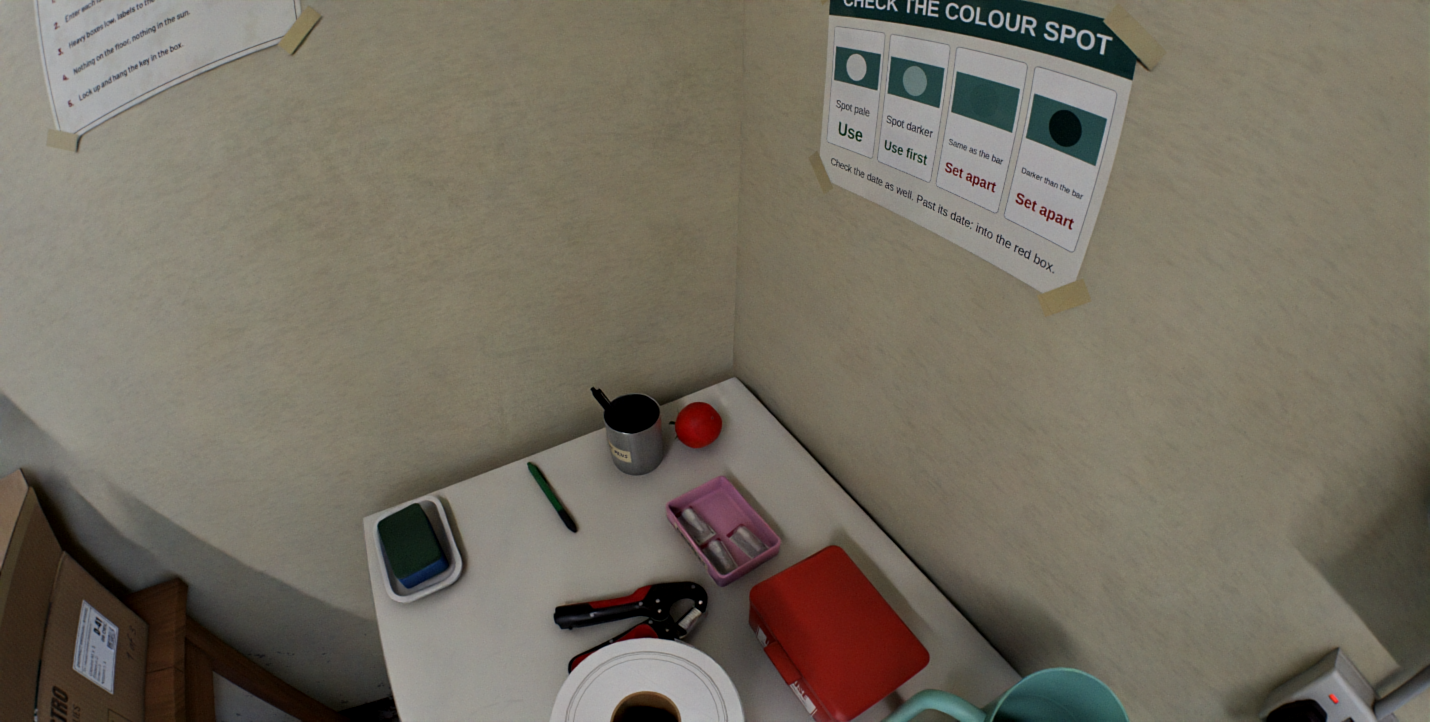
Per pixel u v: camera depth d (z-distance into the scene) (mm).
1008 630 474
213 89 292
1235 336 222
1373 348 131
